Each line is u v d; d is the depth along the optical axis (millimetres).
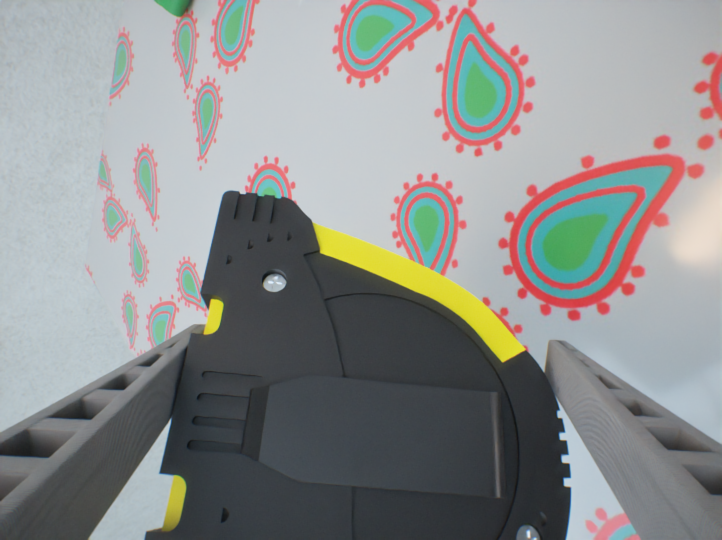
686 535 64
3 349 953
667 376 175
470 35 219
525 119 205
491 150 216
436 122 235
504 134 211
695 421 170
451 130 230
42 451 75
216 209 381
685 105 166
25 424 75
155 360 102
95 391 86
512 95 208
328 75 284
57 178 835
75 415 82
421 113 241
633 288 181
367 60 263
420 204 245
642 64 174
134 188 486
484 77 216
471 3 218
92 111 810
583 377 98
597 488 195
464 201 227
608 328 188
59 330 1007
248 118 343
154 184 454
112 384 90
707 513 60
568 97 192
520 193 208
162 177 442
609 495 192
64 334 1020
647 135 174
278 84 317
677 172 169
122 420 80
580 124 190
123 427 81
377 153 262
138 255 491
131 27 465
